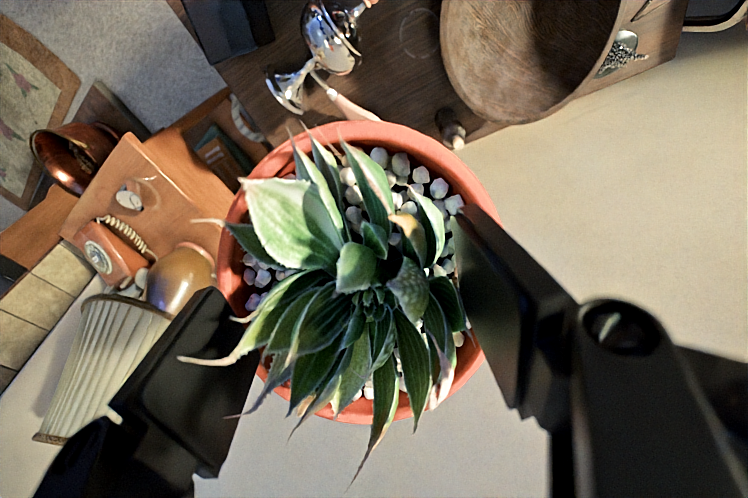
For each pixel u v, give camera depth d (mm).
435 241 82
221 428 59
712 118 323
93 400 298
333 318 78
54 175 779
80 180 852
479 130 437
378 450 310
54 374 477
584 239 335
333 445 340
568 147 447
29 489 386
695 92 365
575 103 510
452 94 396
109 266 534
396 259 91
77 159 834
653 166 336
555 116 517
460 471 255
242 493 352
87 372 311
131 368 340
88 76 762
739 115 302
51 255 572
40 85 753
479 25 312
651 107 398
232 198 625
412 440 299
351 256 69
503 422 264
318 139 70
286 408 415
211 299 69
